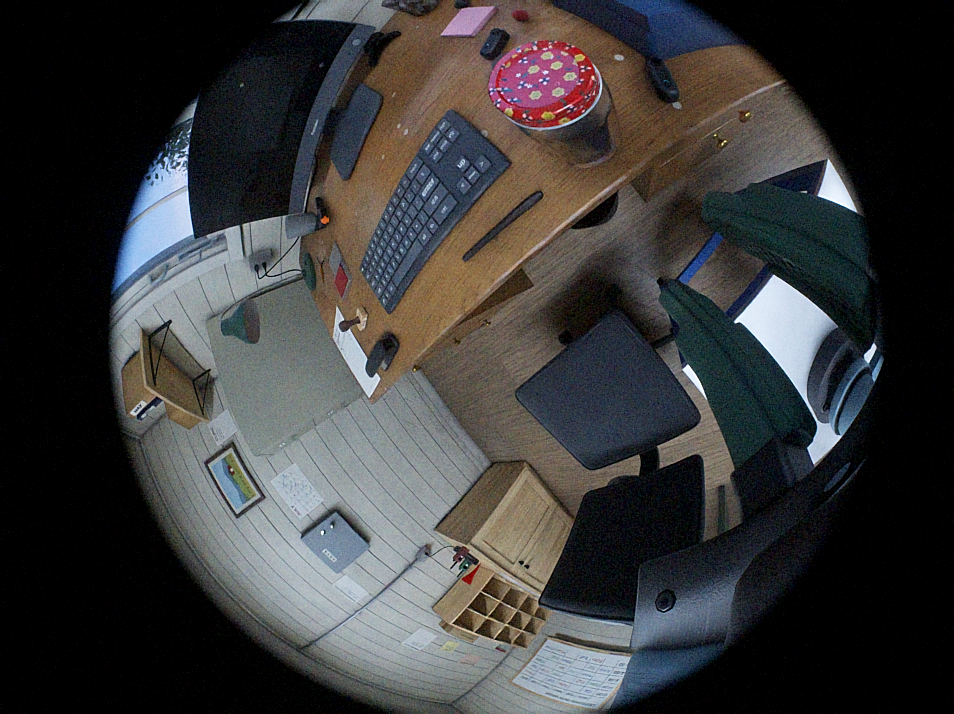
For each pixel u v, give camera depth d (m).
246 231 0.476
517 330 1.261
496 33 0.120
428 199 0.297
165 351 0.289
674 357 0.857
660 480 0.457
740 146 0.338
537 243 0.260
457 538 1.143
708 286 0.675
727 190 0.475
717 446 0.825
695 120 0.104
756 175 0.354
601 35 0.087
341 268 0.522
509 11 0.096
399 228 0.342
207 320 0.526
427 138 0.248
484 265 0.311
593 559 0.402
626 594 0.241
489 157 0.230
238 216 0.277
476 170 0.241
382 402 1.607
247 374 0.624
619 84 0.124
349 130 0.324
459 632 0.758
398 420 1.631
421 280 0.389
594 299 0.976
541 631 1.051
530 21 0.103
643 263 0.801
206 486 0.430
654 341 0.816
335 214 0.480
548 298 1.094
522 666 0.622
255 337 0.455
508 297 0.922
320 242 0.588
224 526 0.388
